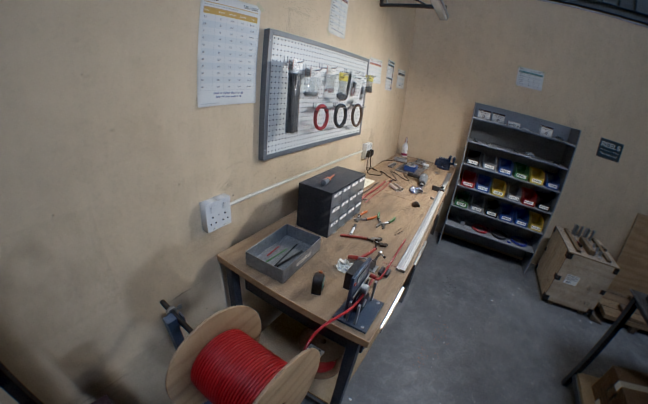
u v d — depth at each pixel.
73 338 0.609
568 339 1.604
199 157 0.948
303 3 1.140
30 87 0.401
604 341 1.028
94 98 0.558
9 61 0.338
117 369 0.772
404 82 2.871
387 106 2.576
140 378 0.878
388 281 1.075
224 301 1.289
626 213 1.912
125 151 0.688
